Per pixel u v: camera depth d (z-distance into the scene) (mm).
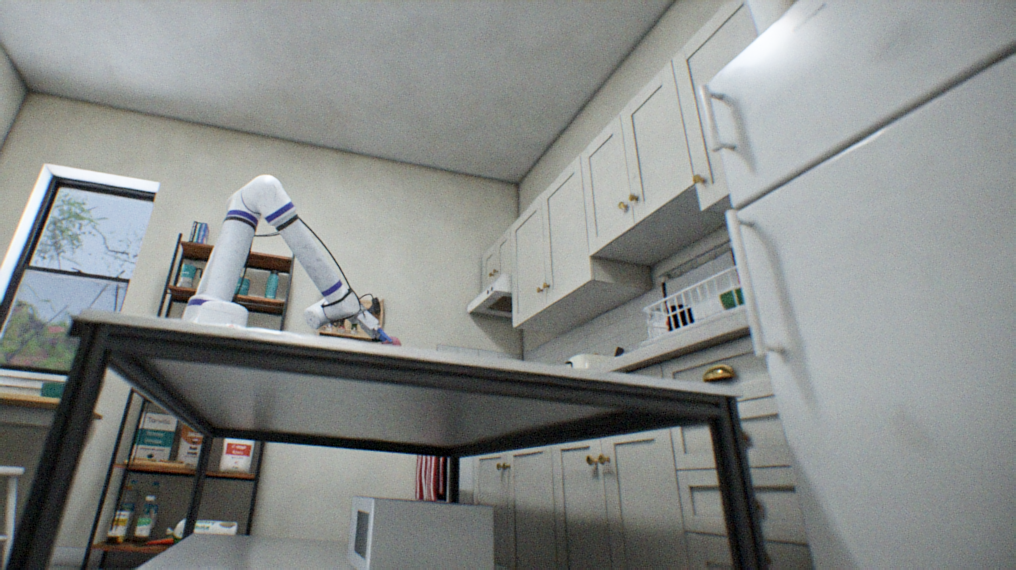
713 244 2237
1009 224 784
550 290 2884
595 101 3399
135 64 3448
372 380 996
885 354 918
